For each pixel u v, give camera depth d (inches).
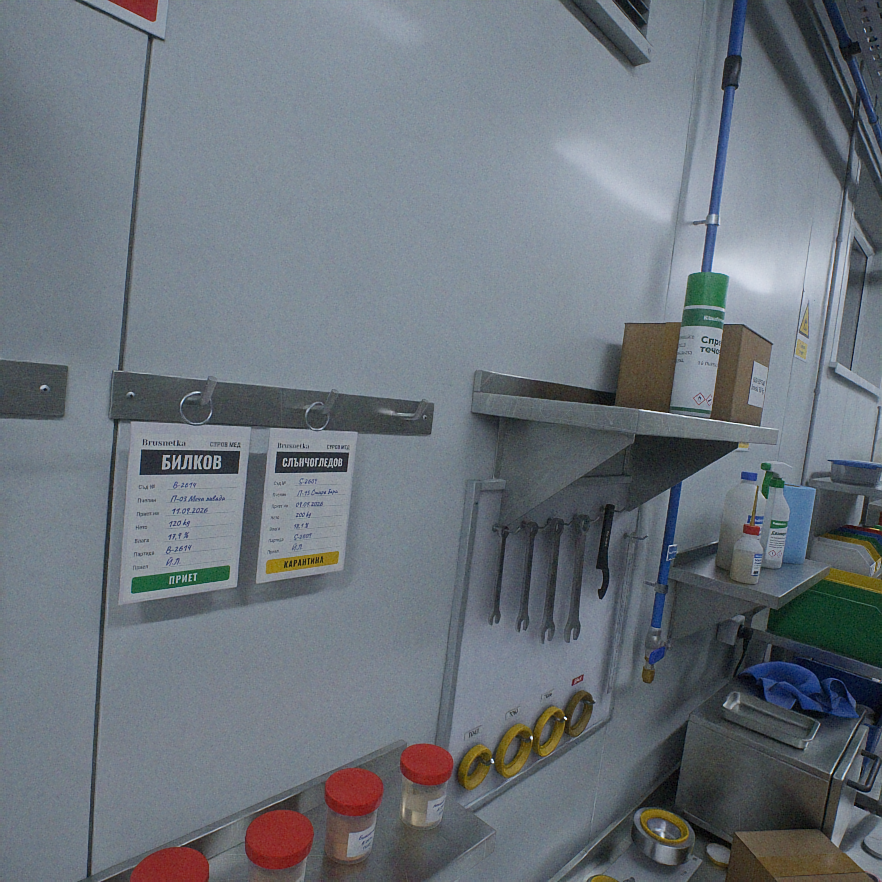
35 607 18.36
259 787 25.32
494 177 30.95
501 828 39.94
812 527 89.19
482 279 31.31
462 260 30.05
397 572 29.63
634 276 43.02
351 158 24.54
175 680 22.00
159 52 18.80
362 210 25.29
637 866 49.32
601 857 49.80
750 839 45.91
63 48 16.94
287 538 23.54
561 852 47.01
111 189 18.38
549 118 33.60
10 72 16.14
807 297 76.98
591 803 49.79
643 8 38.06
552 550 37.47
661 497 51.56
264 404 23.02
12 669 18.10
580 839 49.23
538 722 39.89
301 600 25.67
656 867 49.41
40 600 18.44
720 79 49.52
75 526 18.91
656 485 44.18
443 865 24.53
